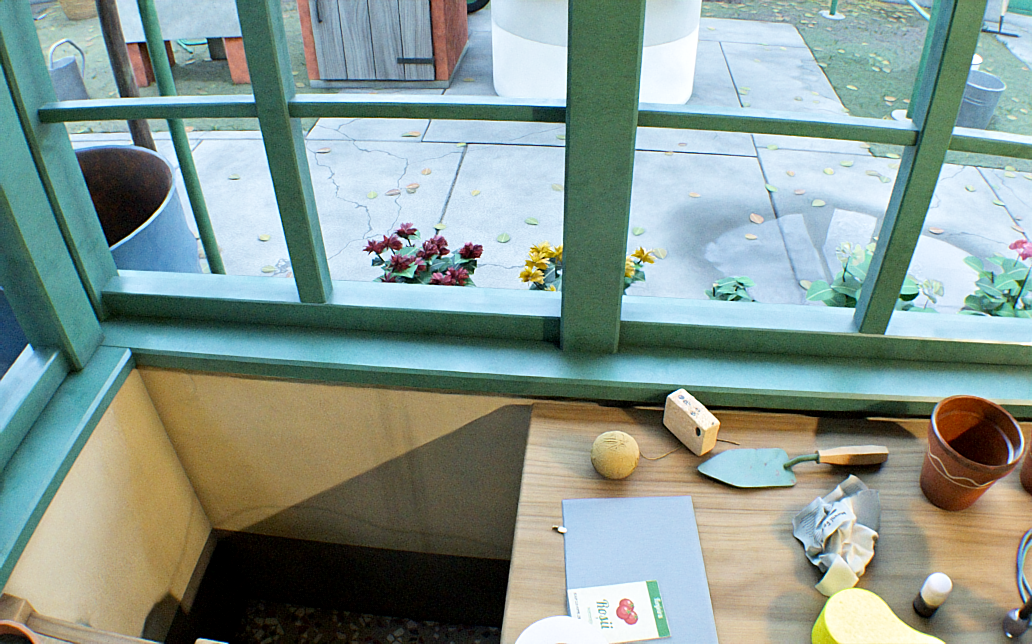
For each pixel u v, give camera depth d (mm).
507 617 903
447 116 987
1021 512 988
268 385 1263
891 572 931
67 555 1069
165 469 1380
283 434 1342
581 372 1150
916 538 969
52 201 1096
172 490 1407
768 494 1040
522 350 1190
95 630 889
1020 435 942
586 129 947
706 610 900
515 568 957
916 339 1129
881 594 906
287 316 1226
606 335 1159
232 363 1188
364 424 1300
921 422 1135
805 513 995
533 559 967
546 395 1161
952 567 928
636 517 1012
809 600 907
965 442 1030
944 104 890
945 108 893
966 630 854
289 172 1054
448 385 1168
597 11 850
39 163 1054
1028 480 1007
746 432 1131
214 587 1585
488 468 1342
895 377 1130
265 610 1744
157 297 1230
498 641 1692
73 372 1154
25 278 1036
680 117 955
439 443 1312
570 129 950
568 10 858
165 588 1374
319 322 1228
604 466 1032
